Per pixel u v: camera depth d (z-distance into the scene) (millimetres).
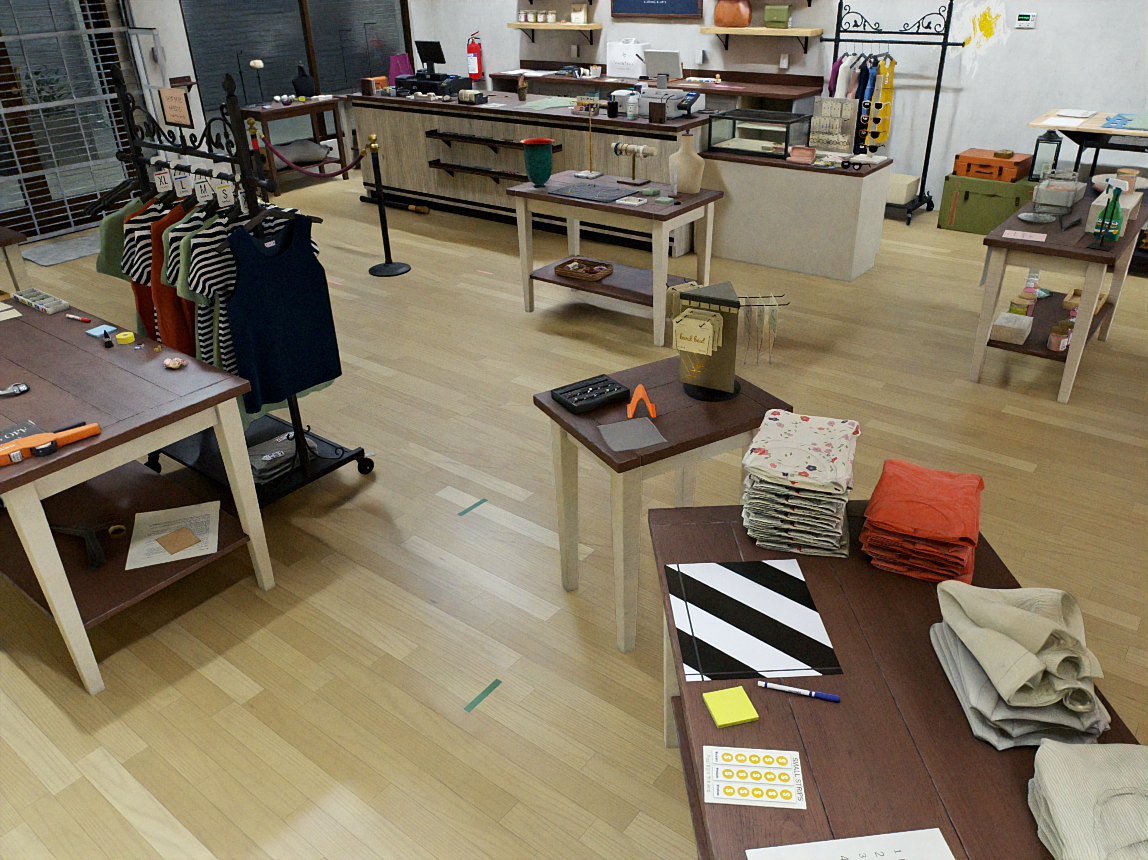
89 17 6988
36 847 2206
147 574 2801
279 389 3175
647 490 3602
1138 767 1344
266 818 2266
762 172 5841
